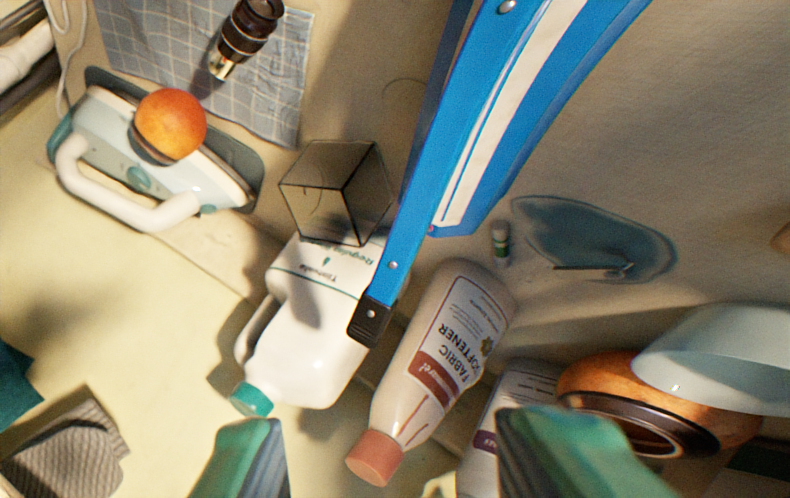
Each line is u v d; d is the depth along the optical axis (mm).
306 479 610
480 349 451
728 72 272
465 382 451
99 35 665
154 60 625
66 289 795
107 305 769
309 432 632
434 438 580
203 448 659
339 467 605
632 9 250
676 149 303
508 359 523
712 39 266
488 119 291
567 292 416
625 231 351
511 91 273
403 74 389
